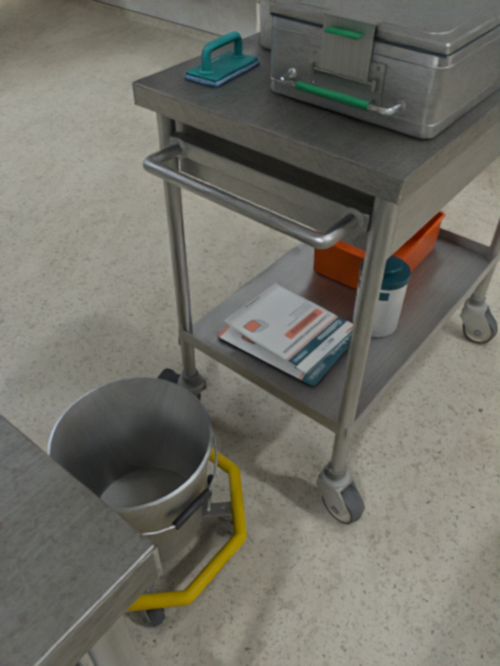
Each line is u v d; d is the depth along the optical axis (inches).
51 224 87.00
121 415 48.25
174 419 48.27
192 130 40.92
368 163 30.74
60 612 12.79
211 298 75.15
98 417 47.06
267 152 34.31
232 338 53.43
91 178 96.80
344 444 46.84
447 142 32.54
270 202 39.86
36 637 12.42
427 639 45.87
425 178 31.87
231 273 78.89
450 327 71.57
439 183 37.79
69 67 132.39
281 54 35.30
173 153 39.55
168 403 47.48
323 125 33.97
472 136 35.03
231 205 34.85
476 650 45.32
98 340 69.49
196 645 45.43
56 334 70.17
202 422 45.02
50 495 14.84
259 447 58.72
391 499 54.65
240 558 50.46
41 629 12.53
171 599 43.51
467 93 33.76
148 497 50.53
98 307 73.73
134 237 84.76
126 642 17.18
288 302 55.52
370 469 56.97
